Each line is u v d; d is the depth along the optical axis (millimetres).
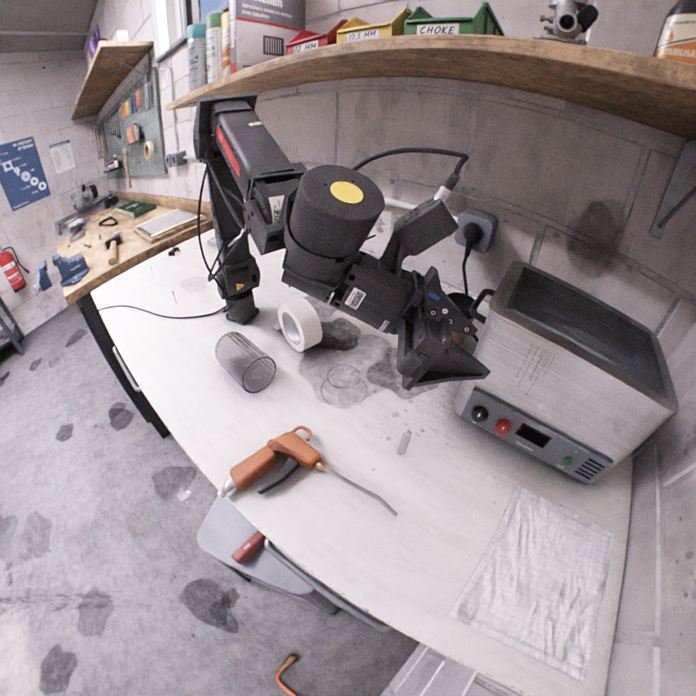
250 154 267
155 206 1364
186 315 630
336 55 297
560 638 175
